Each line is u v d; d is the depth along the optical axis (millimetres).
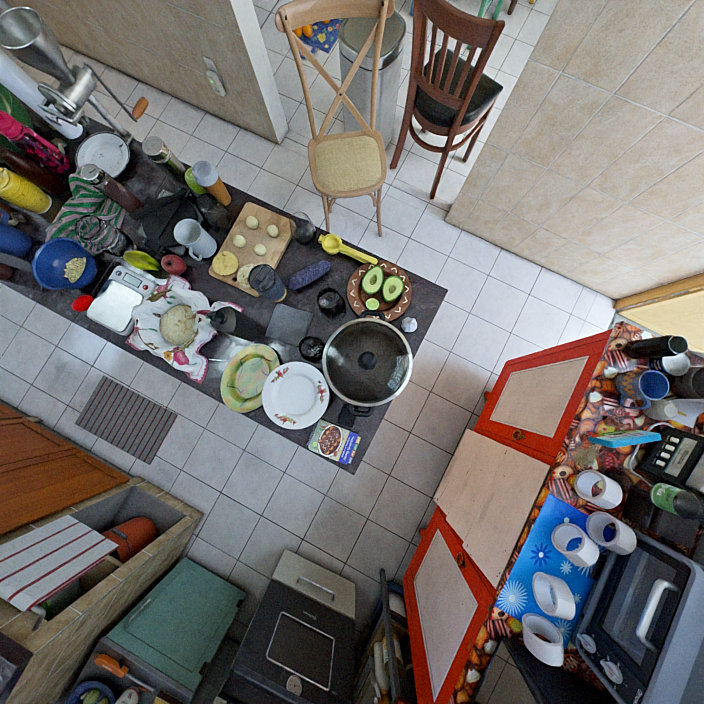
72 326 1719
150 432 1632
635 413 783
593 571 718
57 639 821
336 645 1103
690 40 695
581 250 1449
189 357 745
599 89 856
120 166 861
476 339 1660
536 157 1128
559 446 826
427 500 1564
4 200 874
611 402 788
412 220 1751
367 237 1745
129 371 1680
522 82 929
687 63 730
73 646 929
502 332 1661
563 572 741
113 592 1009
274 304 819
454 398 1624
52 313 1731
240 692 830
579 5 727
